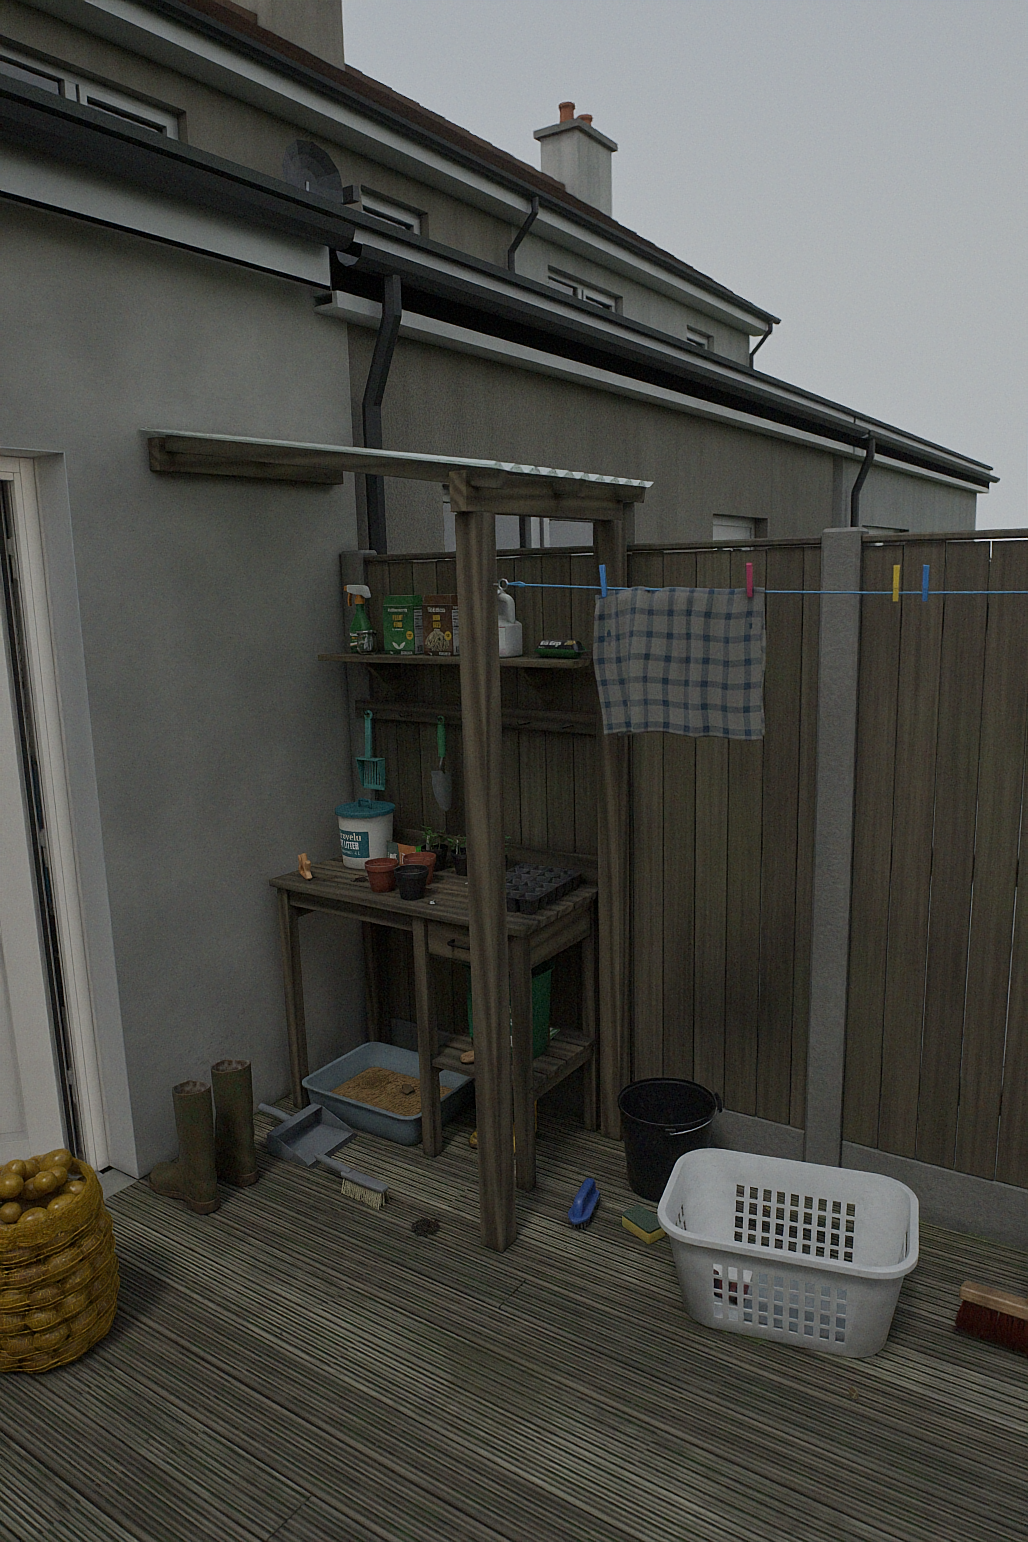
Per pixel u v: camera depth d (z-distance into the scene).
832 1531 1.879
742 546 2.786
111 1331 2.447
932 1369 2.260
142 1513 1.952
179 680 3.065
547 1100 3.489
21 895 2.946
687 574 2.897
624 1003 3.176
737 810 2.932
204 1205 2.895
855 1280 2.228
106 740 2.877
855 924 2.798
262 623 3.314
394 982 3.802
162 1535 1.905
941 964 2.684
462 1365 2.320
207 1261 2.698
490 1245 2.724
